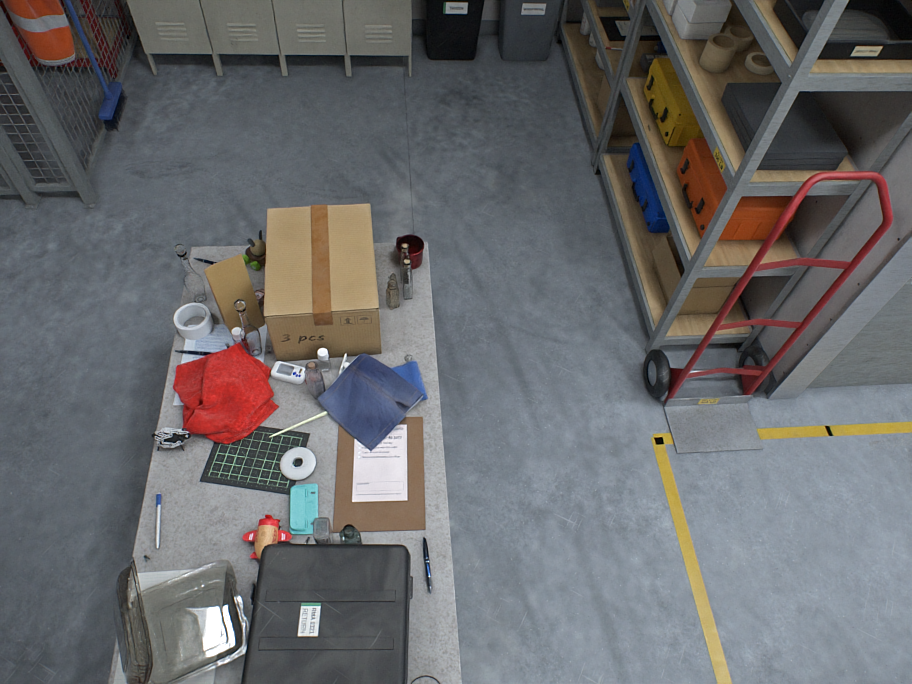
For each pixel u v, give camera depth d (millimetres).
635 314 3137
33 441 2599
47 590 2296
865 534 2588
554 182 3622
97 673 2163
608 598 2392
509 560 2448
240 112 3795
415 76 4088
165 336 2910
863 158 2286
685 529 2555
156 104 3790
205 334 1963
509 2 3905
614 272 3278
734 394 2917
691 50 2628
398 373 1929
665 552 2500
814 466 2741
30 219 3245
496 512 2548
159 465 1736
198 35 3738
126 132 3641
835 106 2419
